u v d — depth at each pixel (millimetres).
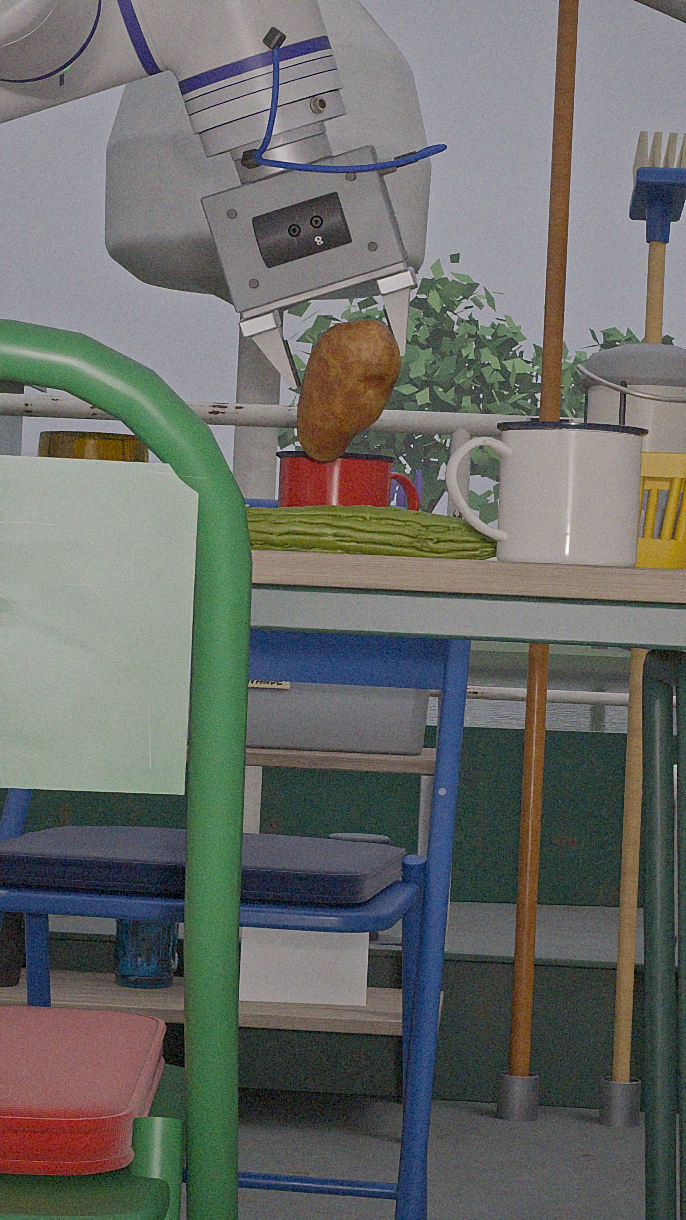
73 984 3849
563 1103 3989
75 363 1007
